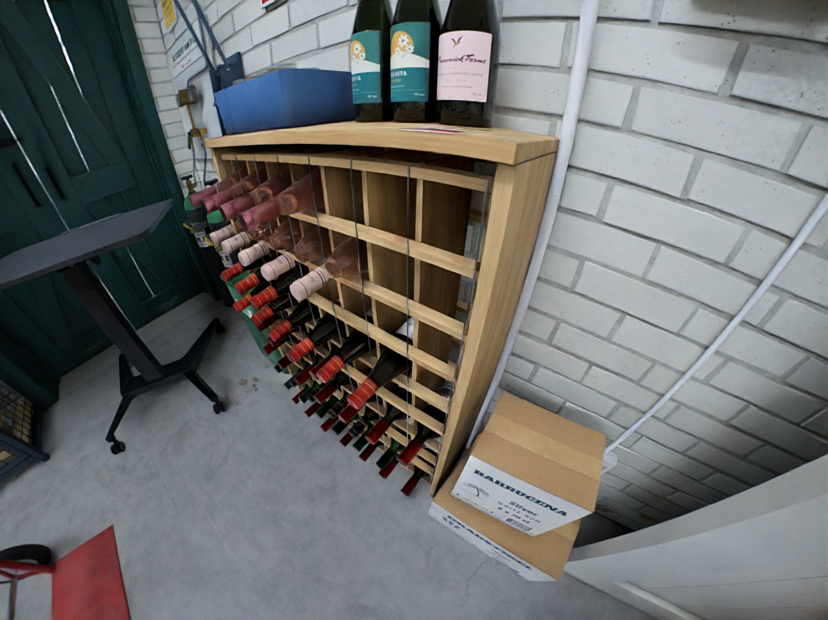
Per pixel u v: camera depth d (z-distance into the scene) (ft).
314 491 2.928
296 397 3.483
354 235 1.359
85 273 2.280
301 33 1.684
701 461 1.524
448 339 2.126
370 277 1.578
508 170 0.734
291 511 2.707
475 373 1.400
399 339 1.716
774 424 1.070
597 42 0.879
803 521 0.549
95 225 2.640
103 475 2.575
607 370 1.748
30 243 2.804
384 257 1.579
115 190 3.706
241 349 4.712
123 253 4.264
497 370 2.219
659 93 0.851
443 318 1.351
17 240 2.633
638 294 1.371
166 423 3.382
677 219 1.062
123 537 2.082
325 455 3.315
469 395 1.552
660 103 0.870
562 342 1.863
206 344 4.301
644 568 1.319
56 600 1.416
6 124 2.055
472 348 1.212
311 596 2.022
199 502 2.609
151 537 2.167
